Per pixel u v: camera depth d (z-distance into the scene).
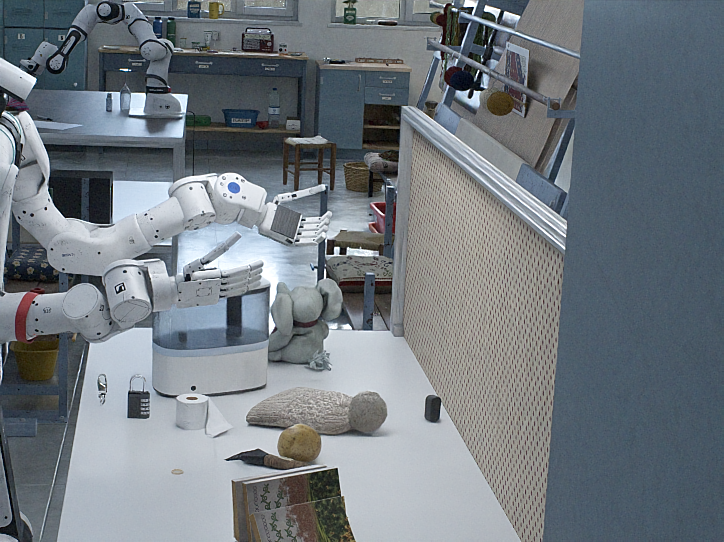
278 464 2.999
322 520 2.587
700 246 0.418
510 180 2.848
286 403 3.273
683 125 0.437
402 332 4.023
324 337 3.795
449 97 7.033
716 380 0.401
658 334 0.456
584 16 0.565
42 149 3.220
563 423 0.581
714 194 0.407
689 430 0.423
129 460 3.023
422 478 2.999
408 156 3.950
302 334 3.730
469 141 6.179
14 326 2.840
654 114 0.467
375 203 9.230
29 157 3.191
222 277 2.854
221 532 2.690
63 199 7.629
